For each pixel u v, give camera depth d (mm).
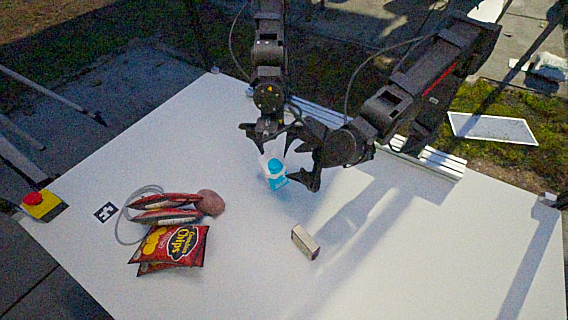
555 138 1832
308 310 585
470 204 746
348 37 2855
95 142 1911
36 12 3364
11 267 1356
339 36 2873
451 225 707
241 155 875
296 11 3305
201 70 2490
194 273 639
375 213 733
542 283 613
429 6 3332
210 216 735
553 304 586
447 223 710
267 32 503
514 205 742
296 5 3423
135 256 585
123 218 735
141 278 633
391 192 775
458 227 703
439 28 2600
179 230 628
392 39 2810
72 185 809
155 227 648
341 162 405
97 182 815
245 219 727
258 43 490
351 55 2621
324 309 585
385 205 748
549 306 583
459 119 1977
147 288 619
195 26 1007
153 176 826
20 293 1277
